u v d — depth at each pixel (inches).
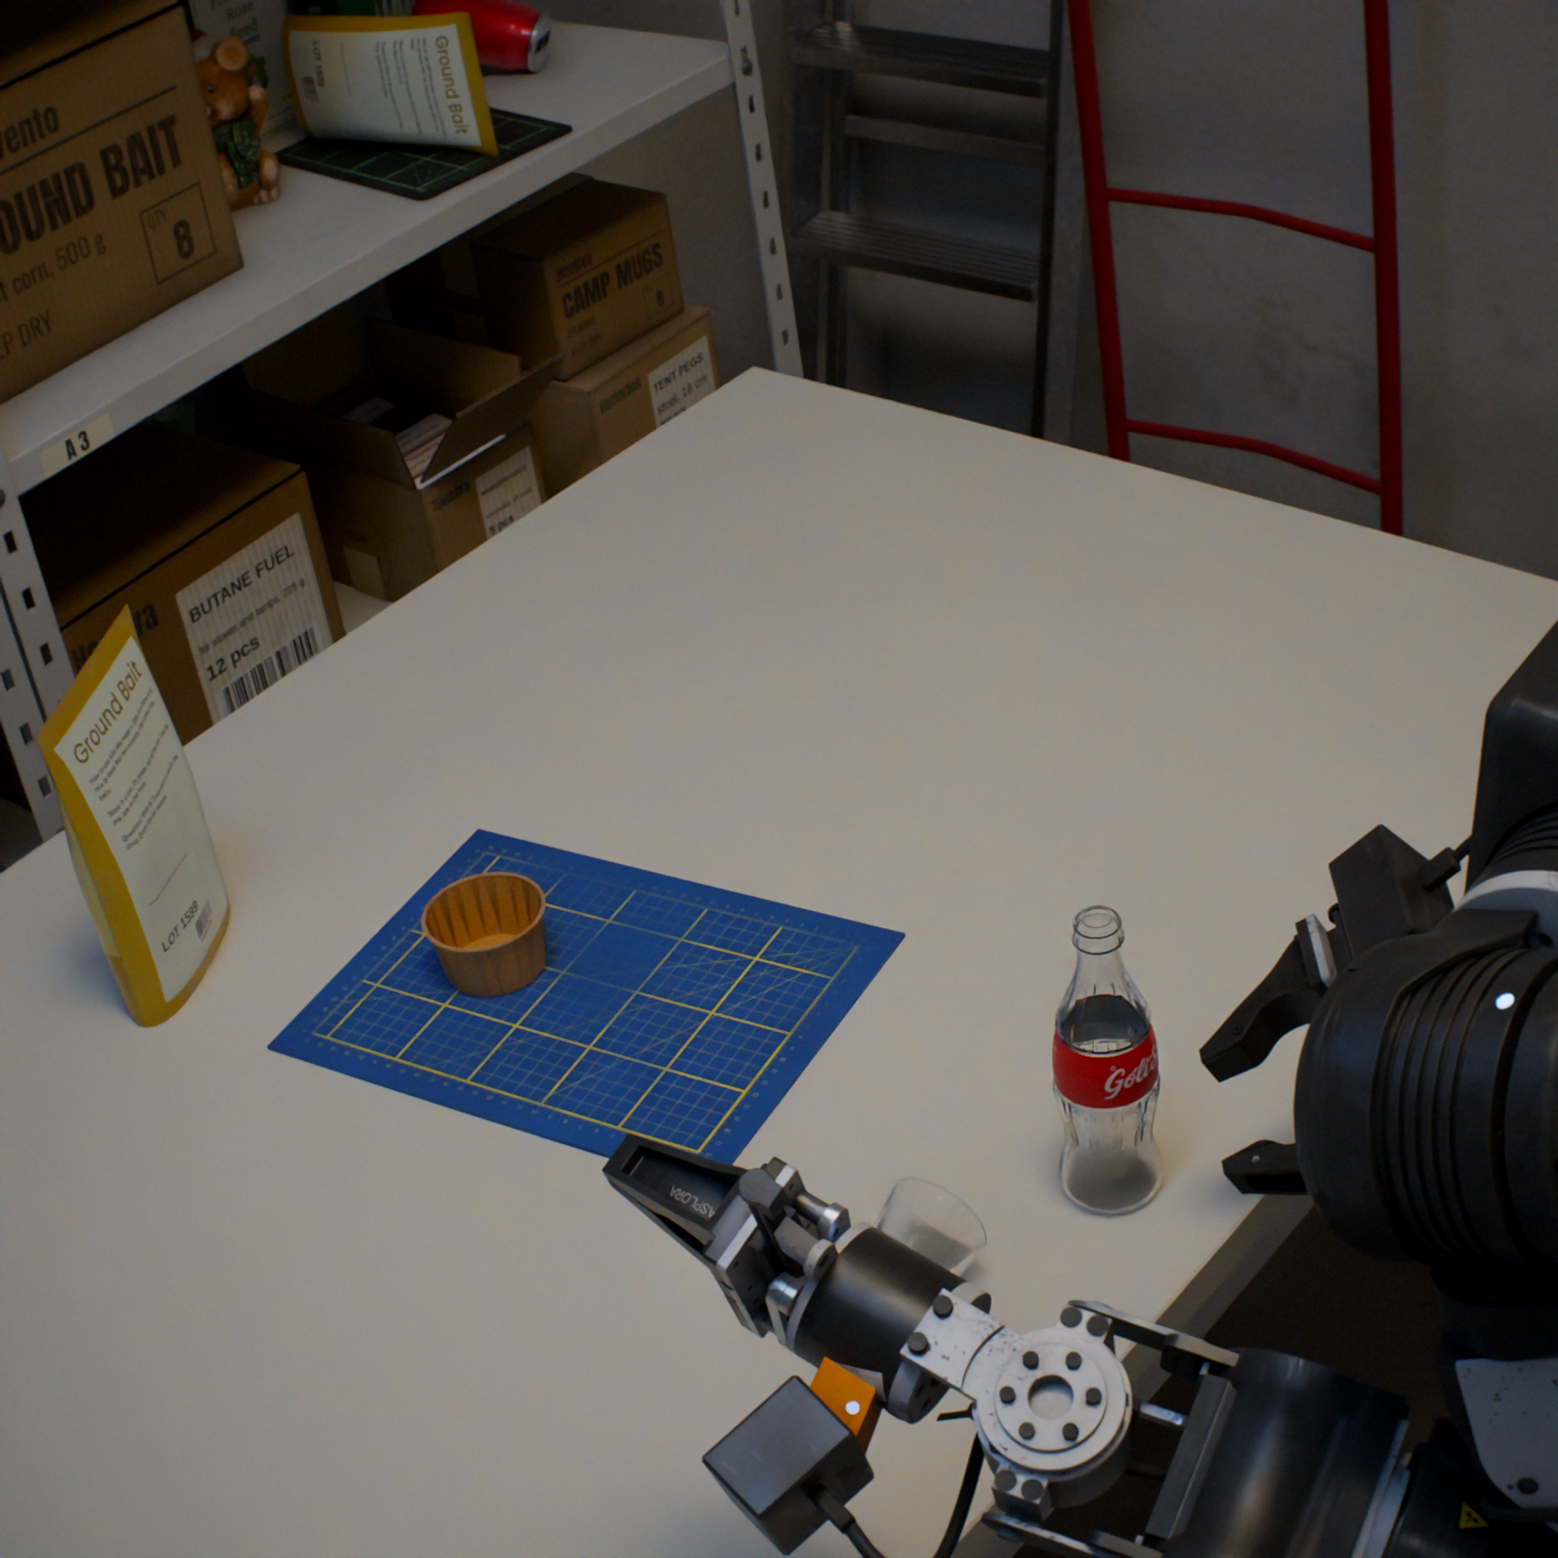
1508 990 28.95
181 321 78.23
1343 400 117.78
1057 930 57.10
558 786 64.24
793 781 63.09
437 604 72.42
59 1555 45.62
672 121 116.68
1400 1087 29.21
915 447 76.27
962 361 131.93
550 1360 48.49
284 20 86.88
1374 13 92.83
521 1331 49.21
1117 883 58.17
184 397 98.73
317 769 66.33
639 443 78.80
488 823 63.33
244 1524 45.87
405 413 97.91
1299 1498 33.44
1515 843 32.17
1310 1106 29.96
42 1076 57.42
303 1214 52.66
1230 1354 34.87
